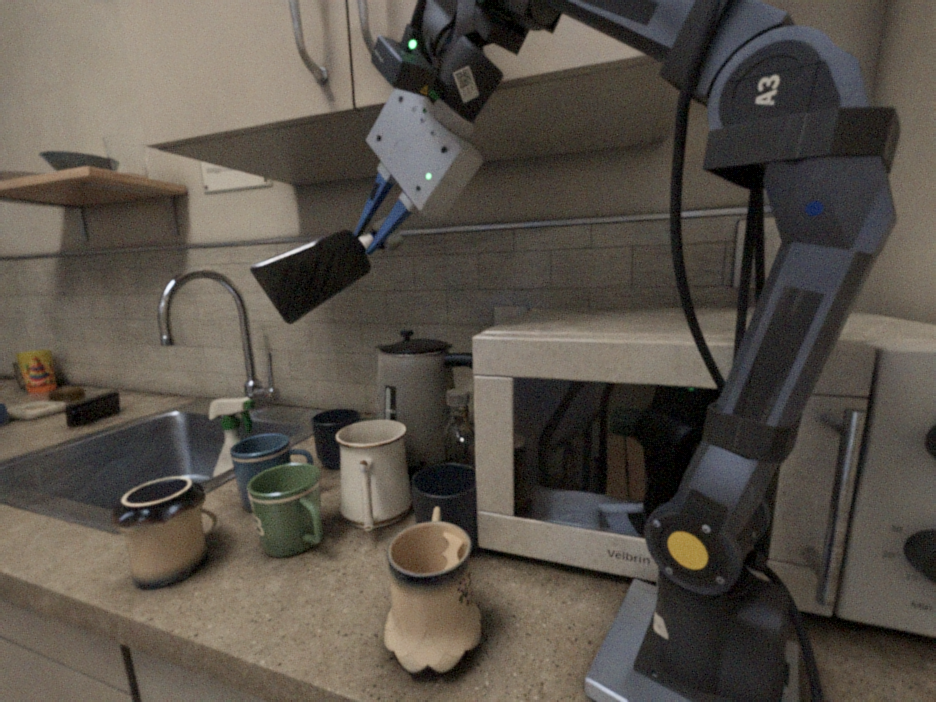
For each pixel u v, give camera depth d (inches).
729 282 28.42
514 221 32.60
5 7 46.18
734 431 10.60
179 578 18.35
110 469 36.92
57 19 44.03
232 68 23.23
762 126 8.74
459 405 22.51
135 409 43.67
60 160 38.57
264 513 19.10
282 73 22.29
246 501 23.53
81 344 52.94
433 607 13.18
